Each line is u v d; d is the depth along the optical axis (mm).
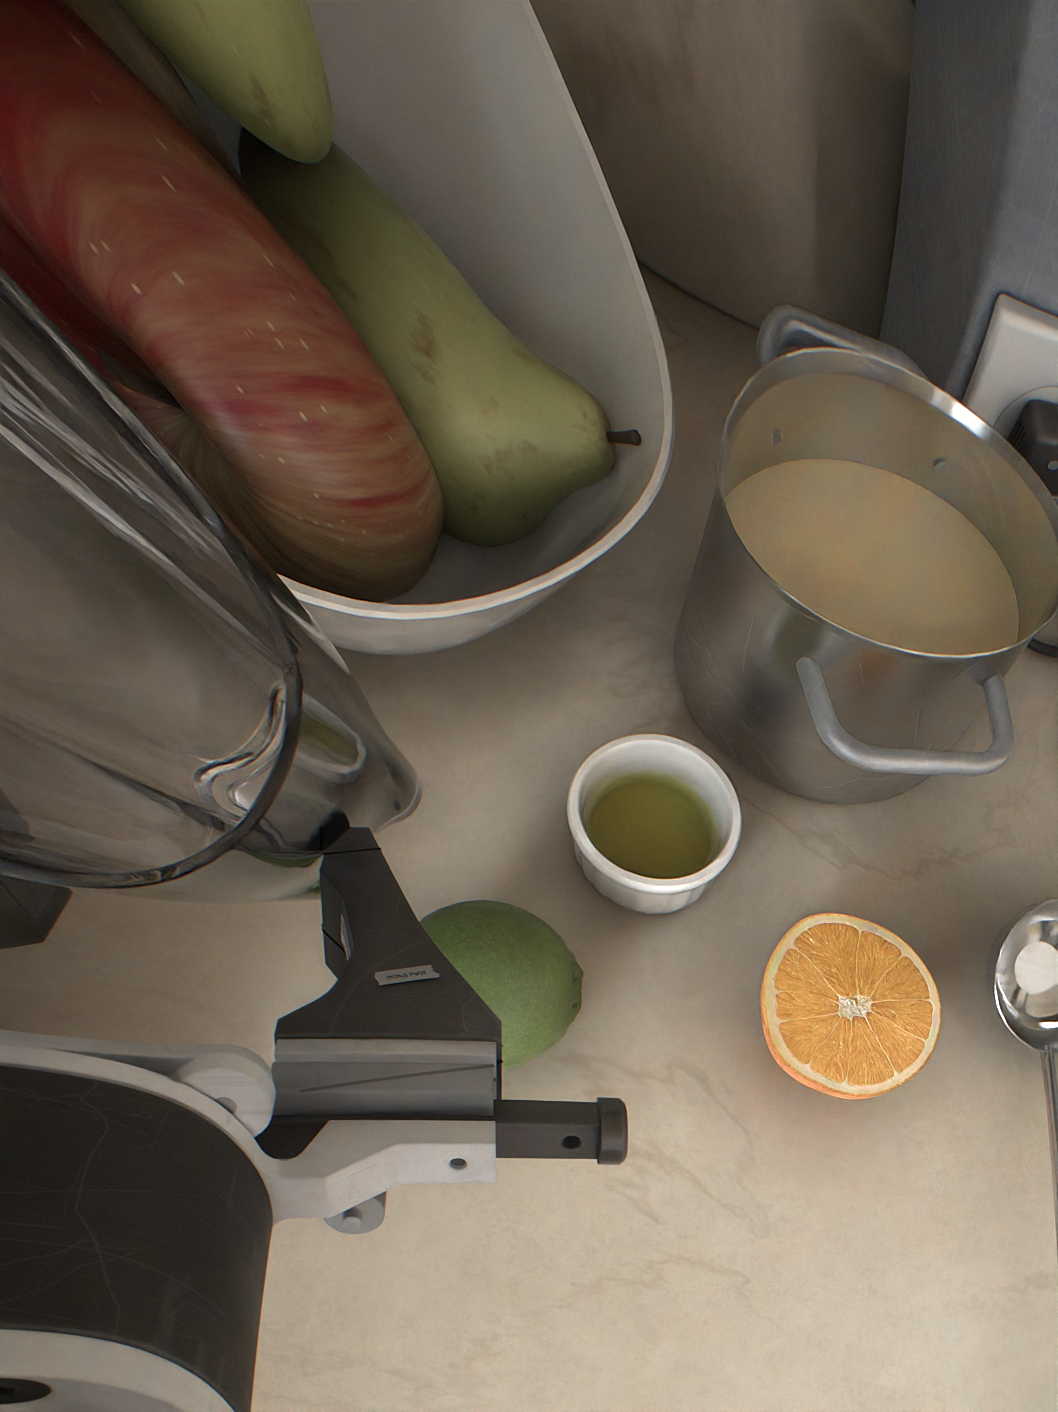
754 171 441
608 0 418
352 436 306
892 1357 448
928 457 406
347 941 195
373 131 376
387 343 331
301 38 313
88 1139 124
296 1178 157
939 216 407
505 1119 181
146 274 287
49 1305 110
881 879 473
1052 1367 479
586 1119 187
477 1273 384
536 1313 391
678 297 465
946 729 427
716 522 348
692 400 461
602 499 373
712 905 438
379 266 330
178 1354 119
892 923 472
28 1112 123
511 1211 392
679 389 459
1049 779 518
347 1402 360
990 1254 473
